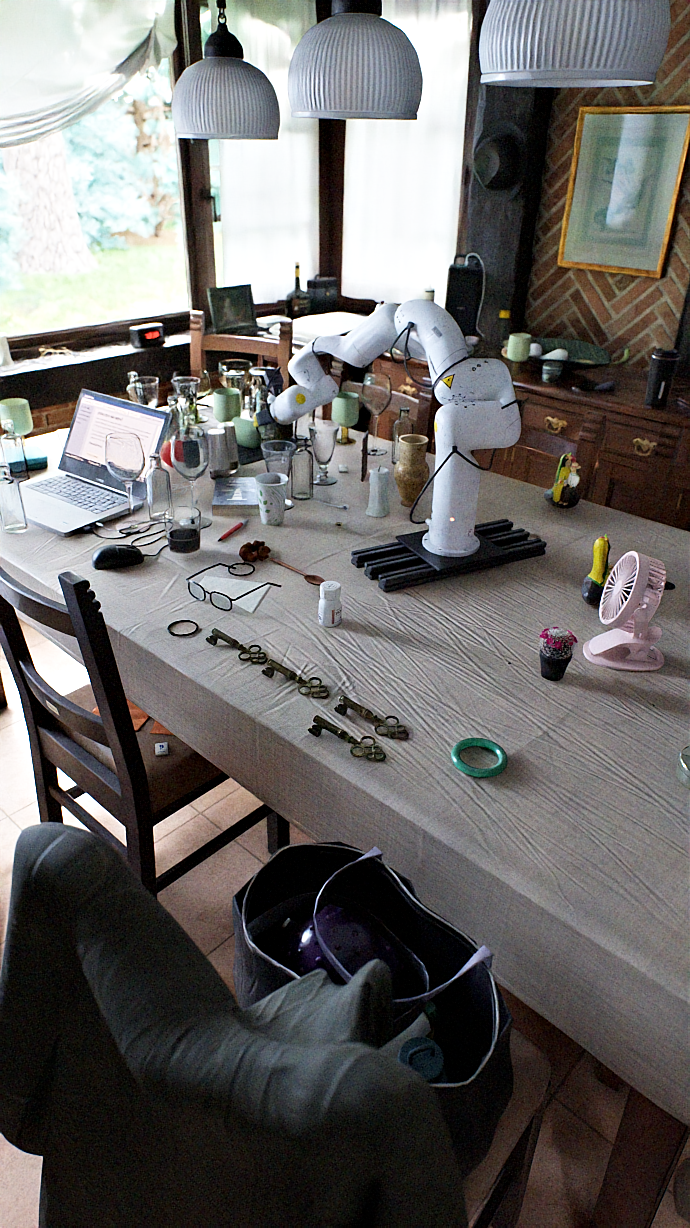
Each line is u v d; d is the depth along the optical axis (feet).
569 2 3.642
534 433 7.535
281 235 13.295
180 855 6.756
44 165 33.930
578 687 4.607
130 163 43.334
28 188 34.223
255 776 4.527
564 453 7.342
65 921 2.651
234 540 6.177
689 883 3.415
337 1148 1.986
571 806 3.787
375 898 3.799
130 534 6.219
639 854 3.544
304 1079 2.059
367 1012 2.248
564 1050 5.399
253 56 11.801
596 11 3.638
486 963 3.257
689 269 10.260
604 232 10.755
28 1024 2.885
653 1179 3.822
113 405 6.946
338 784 3.997
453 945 3.432
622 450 9.321
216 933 6.112
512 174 10.804
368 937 3.408
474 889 3.567
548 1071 3.800
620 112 10.109
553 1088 5.187
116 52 10.377
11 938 2.777
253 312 12.850
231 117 6.432
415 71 5.201
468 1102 2.974
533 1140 4.068
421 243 12.812
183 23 11.010
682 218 10.113
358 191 13.178
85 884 2.562
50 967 2.829
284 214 13.192
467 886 3.593
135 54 10.543
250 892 3.520
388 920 3.843
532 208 11.214
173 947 2.537
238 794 7.384
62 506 6.549
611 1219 4.166
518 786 3.895
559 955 3.346
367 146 12.834
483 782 3.913
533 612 5.325
